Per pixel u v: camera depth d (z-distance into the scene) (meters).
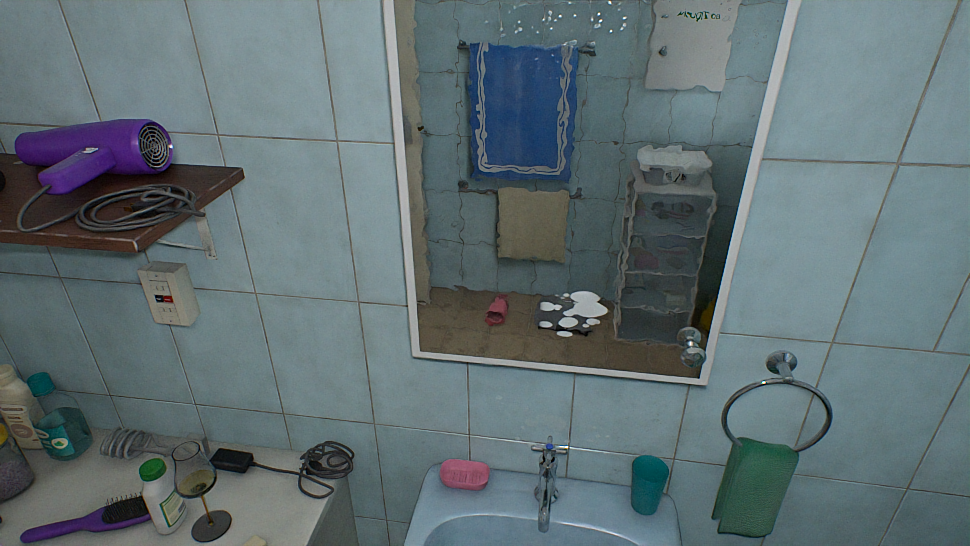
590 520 1.125
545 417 1.148
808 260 0.905
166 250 1.095
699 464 1.142
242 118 0.940
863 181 0.835
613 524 1.117
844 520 1.151
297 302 1.106
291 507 1.180
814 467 1.100
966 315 0.908
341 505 1.302
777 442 1.085
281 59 0.883
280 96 0.911
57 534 1.127
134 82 0.940
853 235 0.875
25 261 1.163
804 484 1.124
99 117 0.982
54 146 0.920
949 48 0.743
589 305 0.839
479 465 1.219
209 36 0.883
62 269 1.158
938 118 0.782
